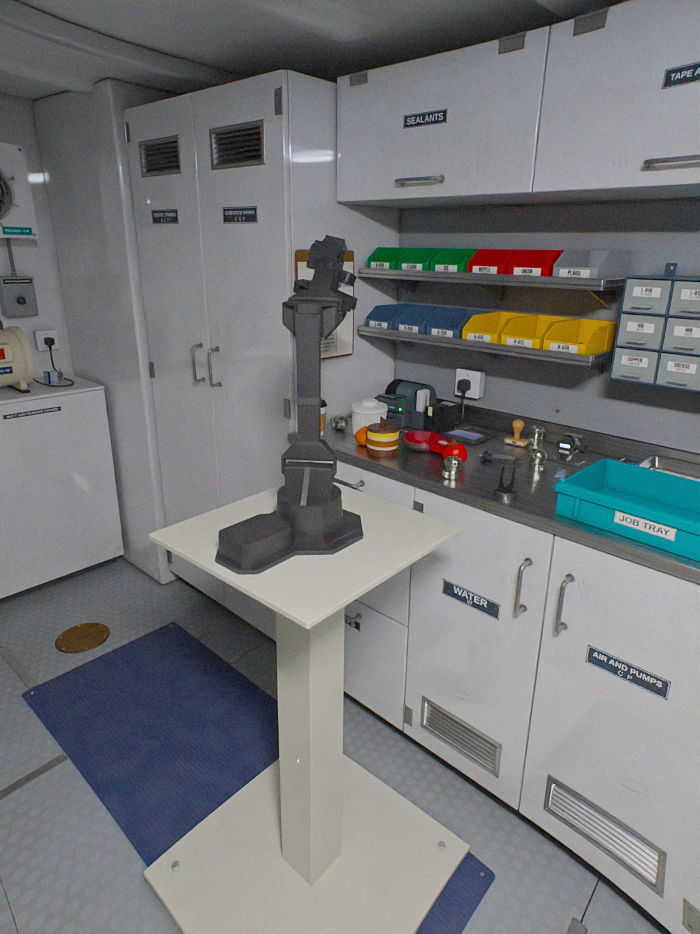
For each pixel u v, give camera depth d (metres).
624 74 1.143
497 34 1.489
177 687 1.991
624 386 1.550
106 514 2.604
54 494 2.421
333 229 1.713
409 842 1.482
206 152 1.746
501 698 1.444
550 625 1.303
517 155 1.313
